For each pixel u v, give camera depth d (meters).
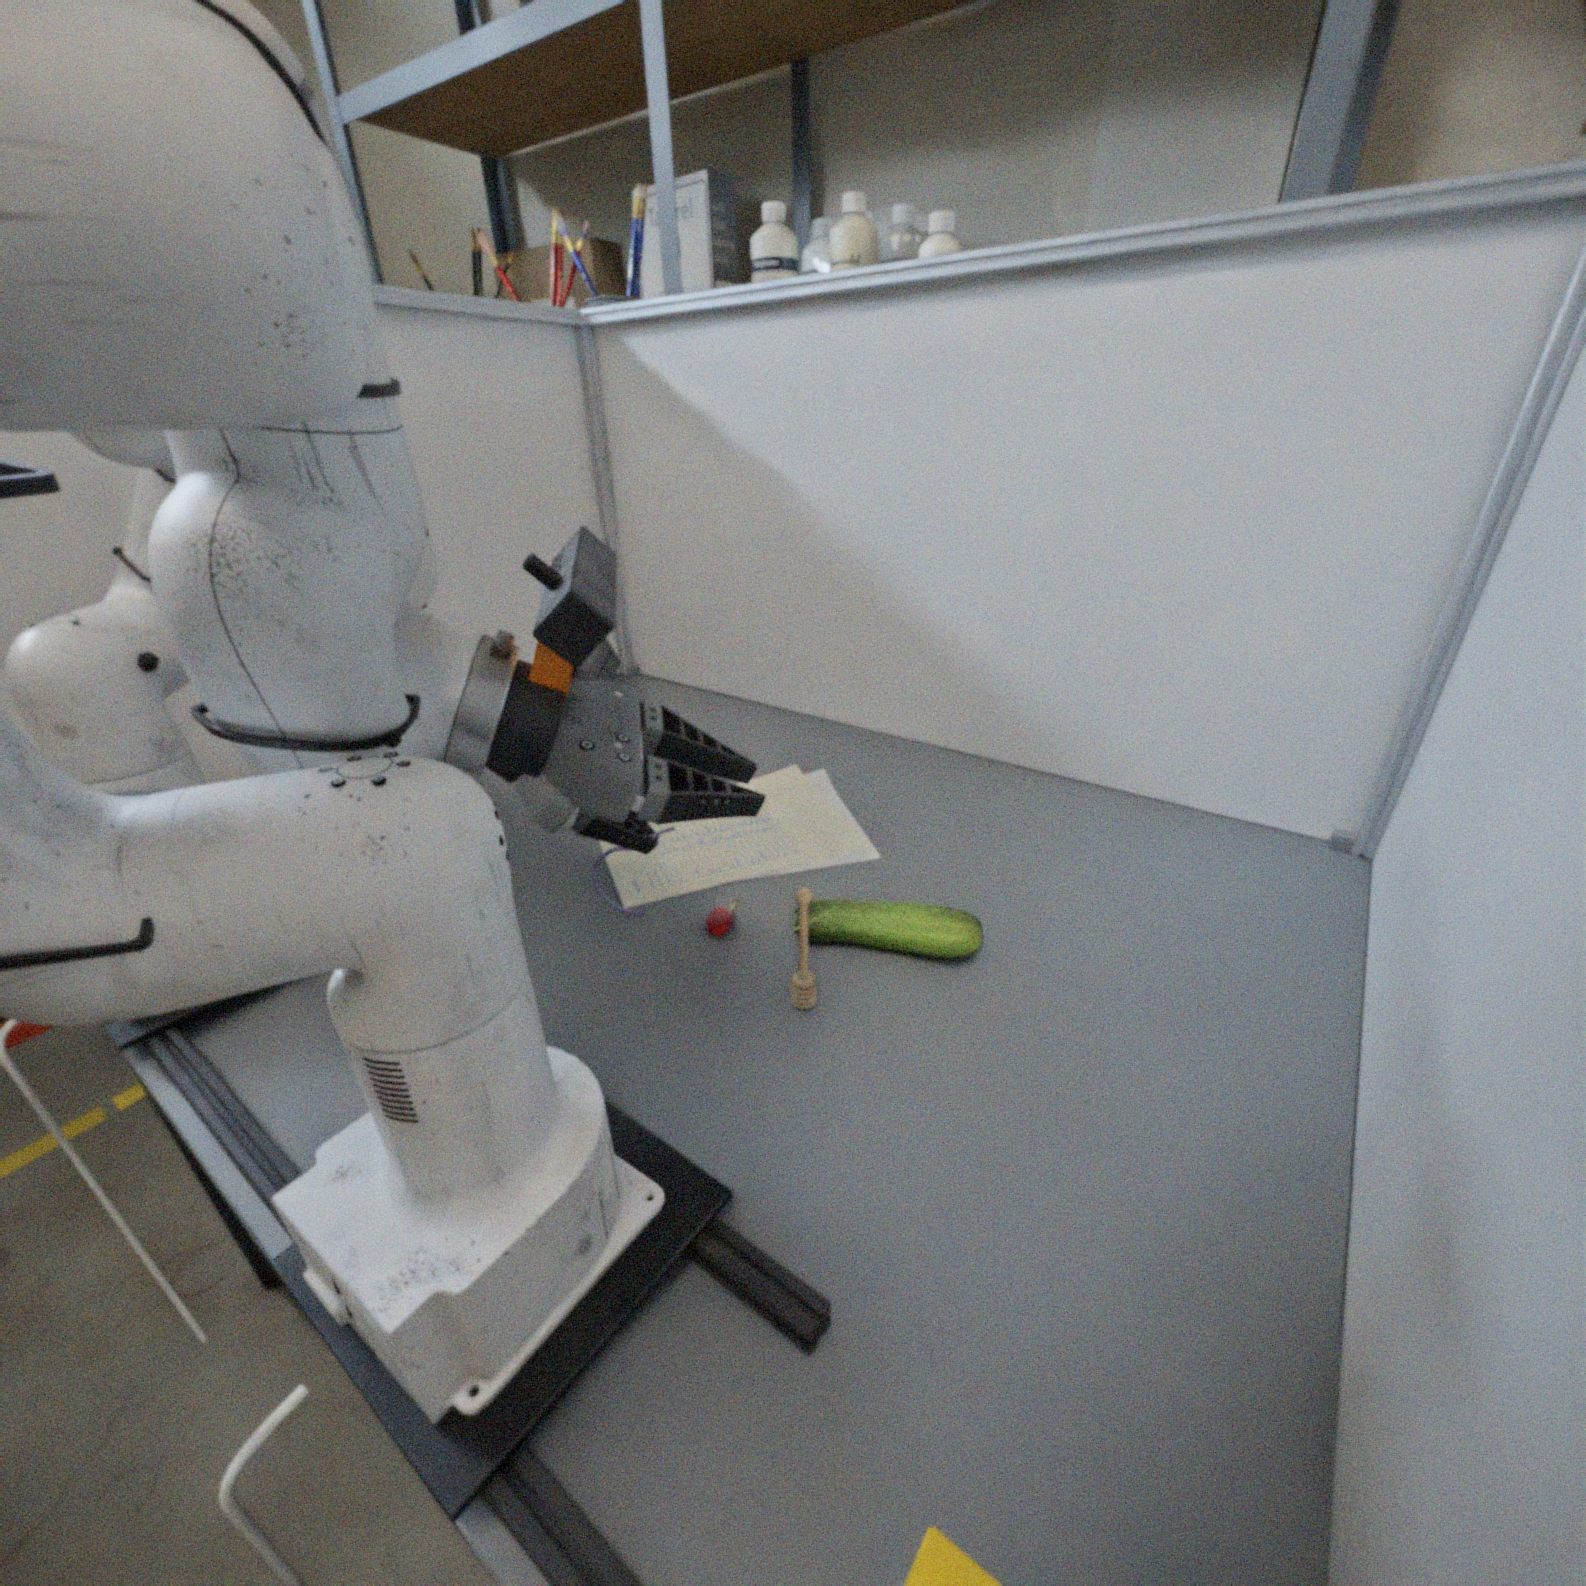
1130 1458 0.334
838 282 0.884
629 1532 0.314
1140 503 0.796
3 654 0.744
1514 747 0.407
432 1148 0.321
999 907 0.712
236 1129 0.479
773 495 1.072
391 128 1.459
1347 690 0.750
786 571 1.109
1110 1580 0.299
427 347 0.987
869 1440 0.341
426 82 1.231
